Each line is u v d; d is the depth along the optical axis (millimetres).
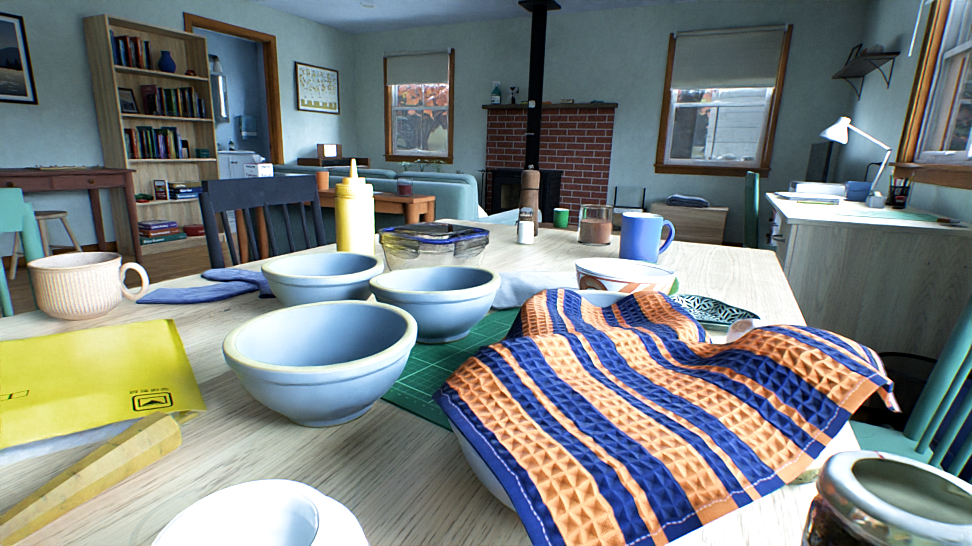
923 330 1814
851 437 401
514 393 291
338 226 774
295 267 685
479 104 6031
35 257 913
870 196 2425
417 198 2456
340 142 6694
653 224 968
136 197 4307
